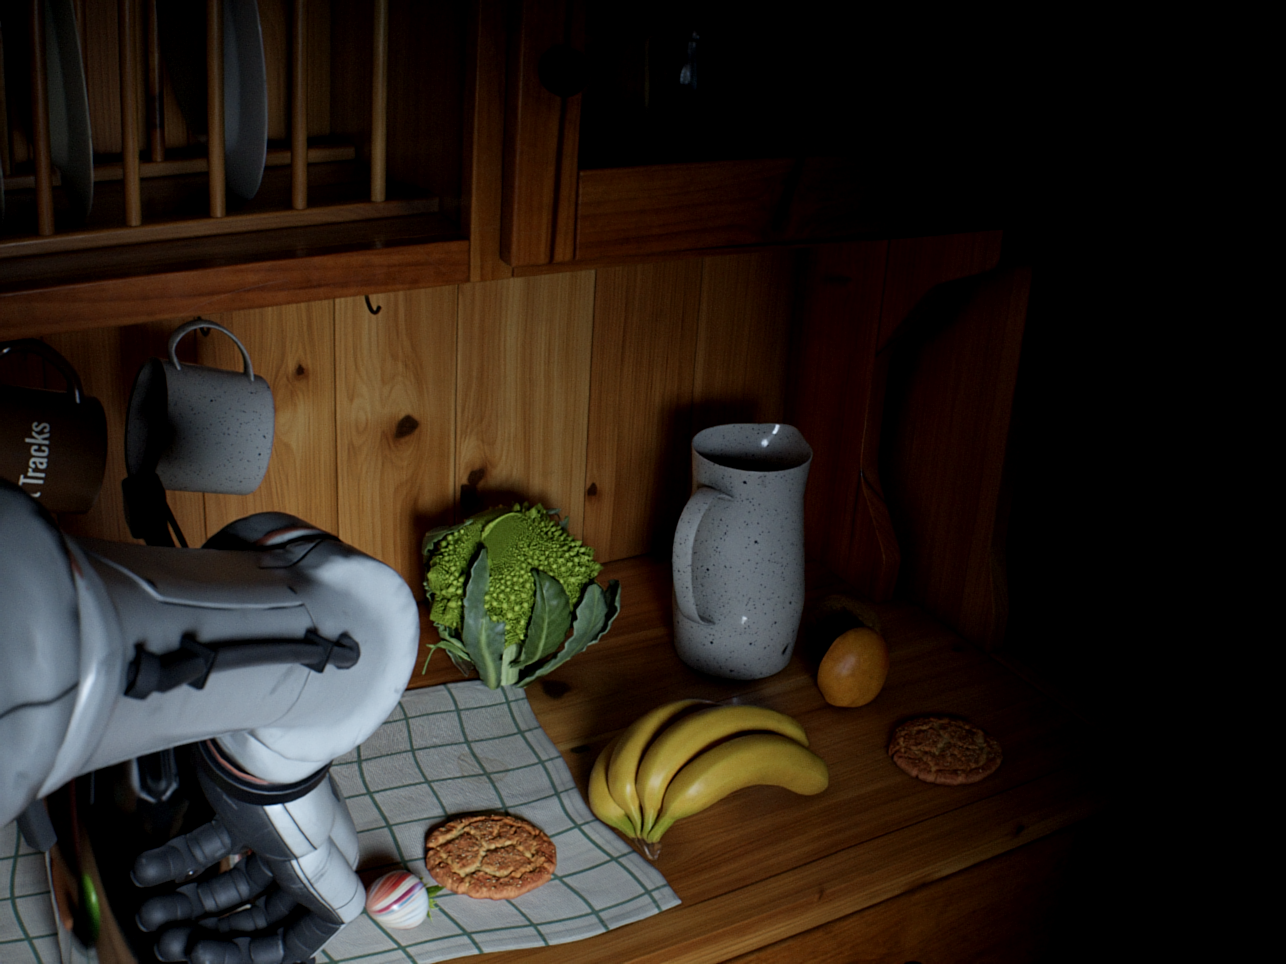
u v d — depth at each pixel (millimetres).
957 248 1341
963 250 1335
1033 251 1321
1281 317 1826
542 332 1416
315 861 705
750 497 1304
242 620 466
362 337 1318
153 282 894
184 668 386
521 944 1032
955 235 1341
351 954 1004
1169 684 1423
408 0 1053
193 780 860
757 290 1533
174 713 416
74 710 342
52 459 923
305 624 528
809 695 1362
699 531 1336
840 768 1262
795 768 1158
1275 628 1539
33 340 923
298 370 1296
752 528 1316
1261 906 1754
